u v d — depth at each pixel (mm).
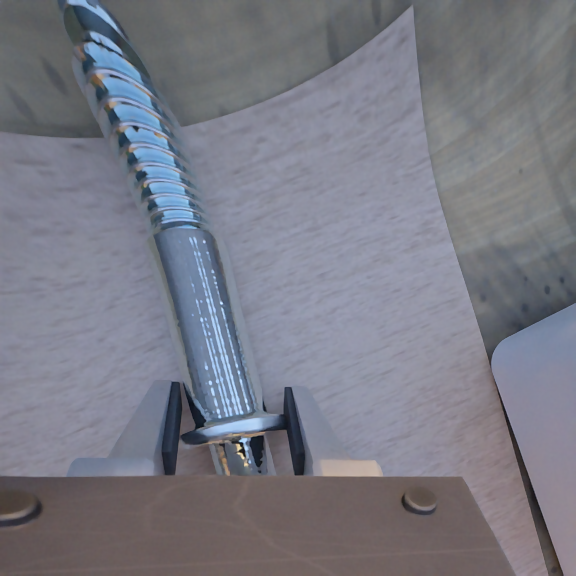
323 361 137
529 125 136
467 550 71
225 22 115
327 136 121
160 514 63
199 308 106
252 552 62
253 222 122
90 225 114
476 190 136
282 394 137
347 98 121
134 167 101
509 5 129
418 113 126
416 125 127
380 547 67
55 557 55
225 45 115
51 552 55
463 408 154
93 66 100
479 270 143
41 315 115
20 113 110
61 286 115
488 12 128
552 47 134
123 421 127
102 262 116
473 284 144
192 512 64
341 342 137
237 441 116
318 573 61
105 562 56
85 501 62
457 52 127
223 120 116
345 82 121
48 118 111
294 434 114
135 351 123
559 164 141
